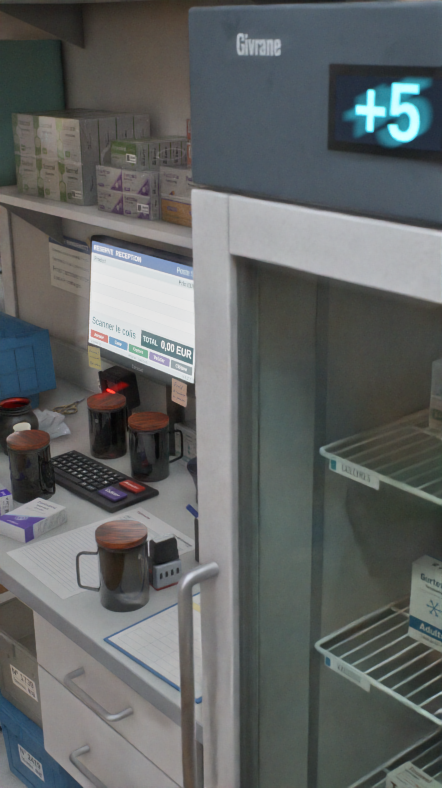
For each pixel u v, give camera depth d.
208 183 1.076
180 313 2.077
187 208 1.934
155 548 1.735
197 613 1.681
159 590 1.759
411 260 0.888
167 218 1.996
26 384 2.511
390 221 0.907
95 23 2.370
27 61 2.426
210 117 1.049
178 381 2.105
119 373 2.421
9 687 2.304
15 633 2.213
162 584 1.756
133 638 1.615
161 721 1.548
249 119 1.005
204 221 1.095
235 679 1.260
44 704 1.871
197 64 1.046
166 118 2.247
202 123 1.061
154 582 1.754
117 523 1.716
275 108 0.974
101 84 2.406
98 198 2.123
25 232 2.844
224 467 1.168
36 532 1.942
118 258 2.220
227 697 1.273
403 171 0.873
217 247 1.088
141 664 1.552
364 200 0.914
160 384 2.459
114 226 2.027
